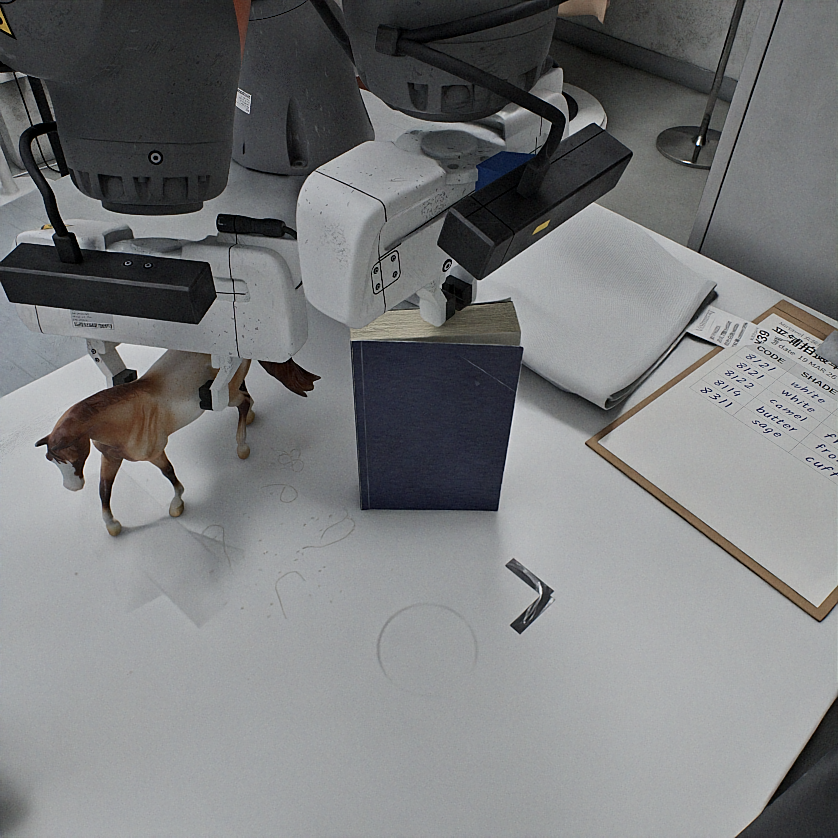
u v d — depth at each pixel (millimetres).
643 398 709
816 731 890
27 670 515
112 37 387
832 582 572
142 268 446
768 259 861
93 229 508
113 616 545
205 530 597
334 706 504
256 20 1027
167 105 431
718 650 537
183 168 453
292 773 474
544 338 699
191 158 453
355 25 352
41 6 370
